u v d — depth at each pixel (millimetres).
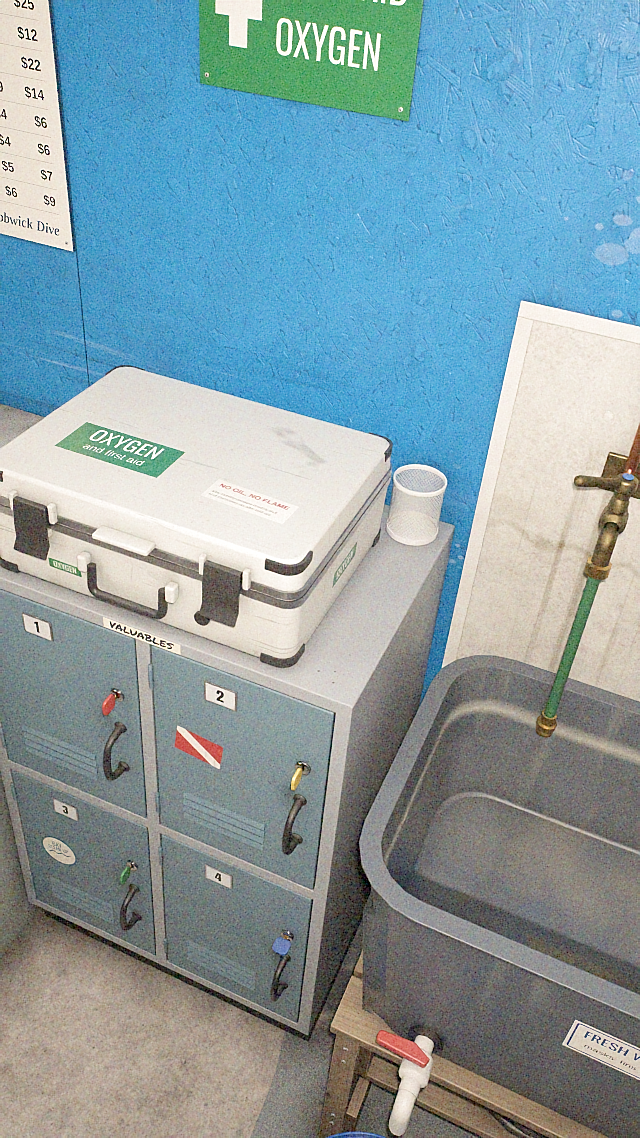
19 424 1695
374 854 1168
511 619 1545
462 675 1439
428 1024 1291
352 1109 1515
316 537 1138
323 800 1288
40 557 1220
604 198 1136
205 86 1259
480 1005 1196
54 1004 1793
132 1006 1800
